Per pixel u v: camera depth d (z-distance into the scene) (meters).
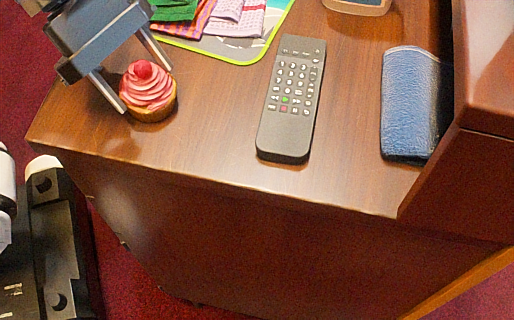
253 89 0.548
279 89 0.520
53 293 1.095
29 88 1.721
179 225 0.672
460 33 0.323
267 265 0.745
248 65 0.566
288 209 0.525
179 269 0.926
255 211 0.553
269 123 0.500
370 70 0.560
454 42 0.337
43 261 1.195
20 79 1.745
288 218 0.548
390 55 0.538
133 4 0.452
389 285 0.695
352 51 0.575
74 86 0.557
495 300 1.303
